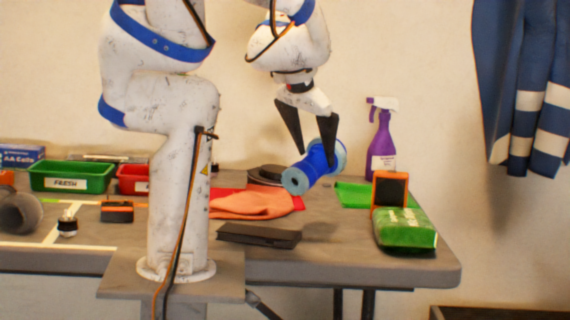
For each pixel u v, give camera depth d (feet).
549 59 7.041
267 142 7.612
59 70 7.431
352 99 7.559
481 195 7.767
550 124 7.111
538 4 6.986
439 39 7.478
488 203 7.784
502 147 7.248
